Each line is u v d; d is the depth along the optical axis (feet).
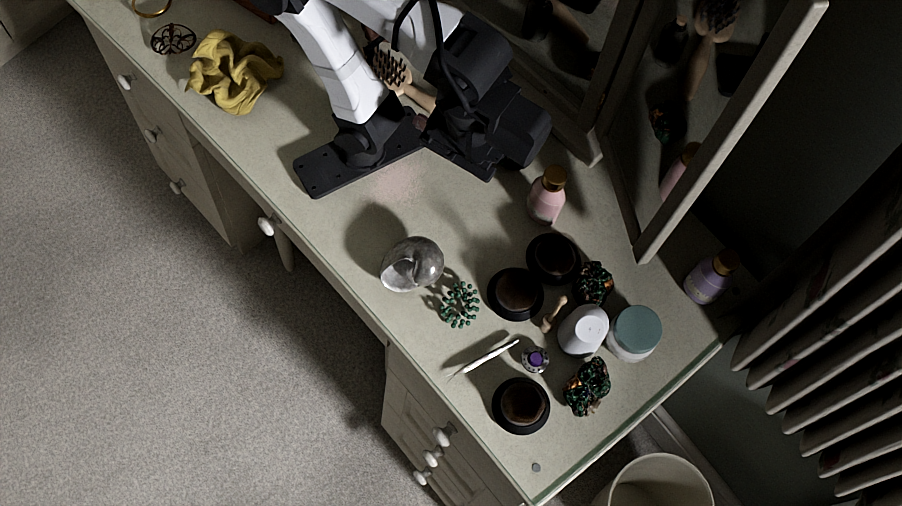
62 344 6.999
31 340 7.111
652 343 3.082
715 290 3.005
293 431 6.129
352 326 6.176
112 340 6.850
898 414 2.272
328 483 5.933
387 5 2.674
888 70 1.928
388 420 5.309
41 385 6.965
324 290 6.329
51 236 7.316
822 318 2.453
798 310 2.485
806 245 2.428
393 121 3.502
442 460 4.572
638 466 4.679
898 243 1.870
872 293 2.072
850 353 2.313
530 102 2.645
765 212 2.910
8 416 6.995
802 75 2.296
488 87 2.611
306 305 6.350
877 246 1.927
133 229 7.054
